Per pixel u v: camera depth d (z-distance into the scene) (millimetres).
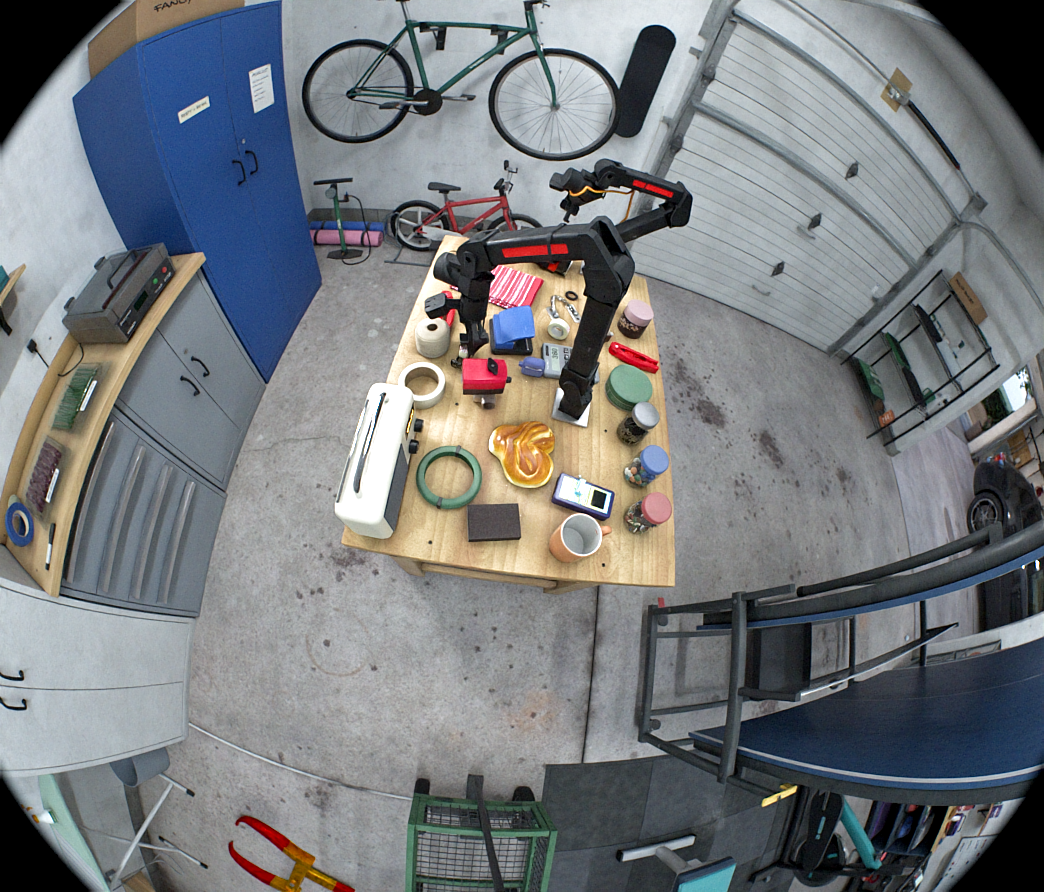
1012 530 1667
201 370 1100
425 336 800
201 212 796
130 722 570
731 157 1519
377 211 2242
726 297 2558
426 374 830
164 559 958
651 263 2428
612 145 1689
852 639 1497
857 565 1881
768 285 2336
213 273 1002
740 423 2120
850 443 2350
